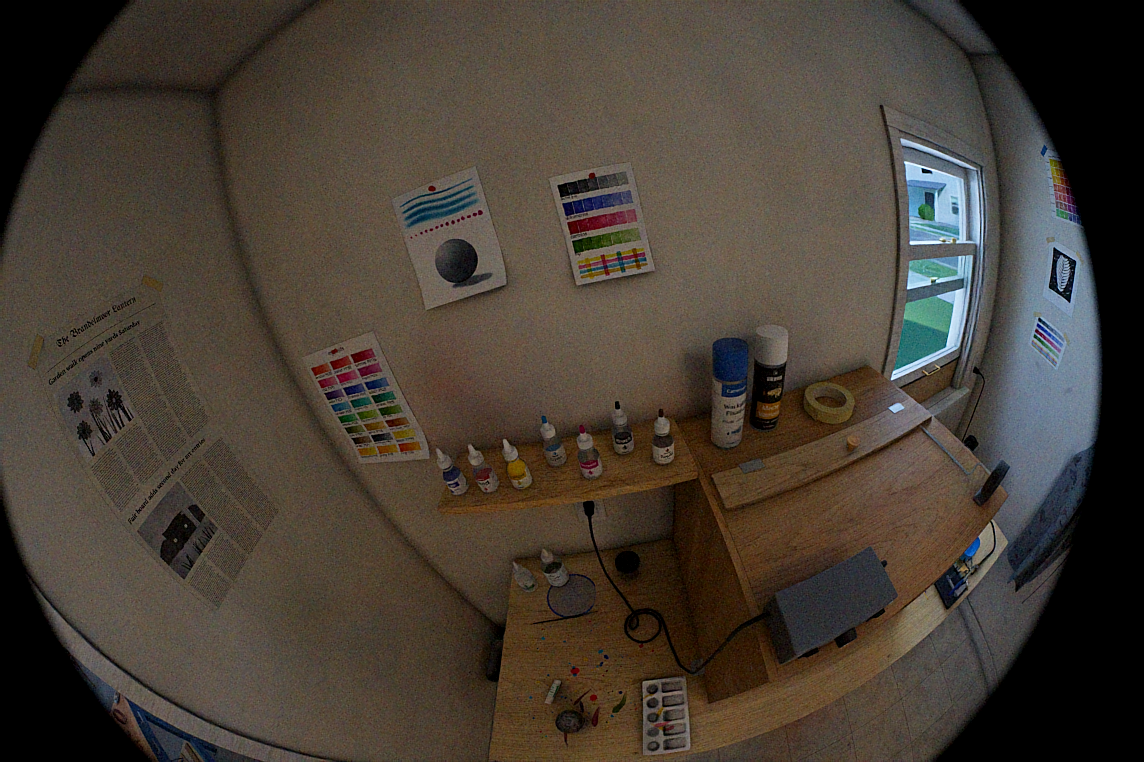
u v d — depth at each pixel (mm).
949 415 575
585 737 352
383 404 622
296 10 206
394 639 627
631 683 454
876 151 300
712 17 252
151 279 250
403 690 540
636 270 465
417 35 299
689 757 497
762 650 197
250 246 467
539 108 370
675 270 474
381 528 778
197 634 168
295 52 275
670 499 717
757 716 269
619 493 483
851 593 167
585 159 406
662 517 751
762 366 446
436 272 495
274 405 540
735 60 290
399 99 358
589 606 672
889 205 346
